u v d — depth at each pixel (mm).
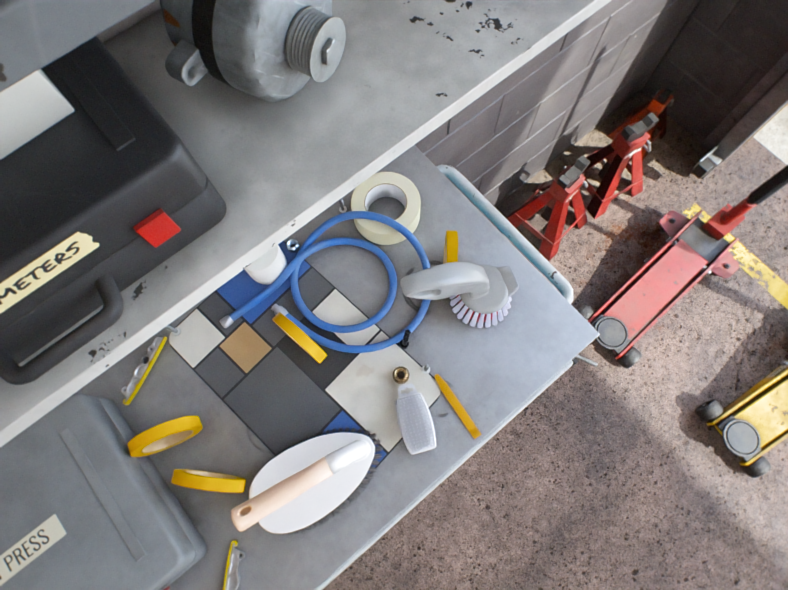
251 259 484
